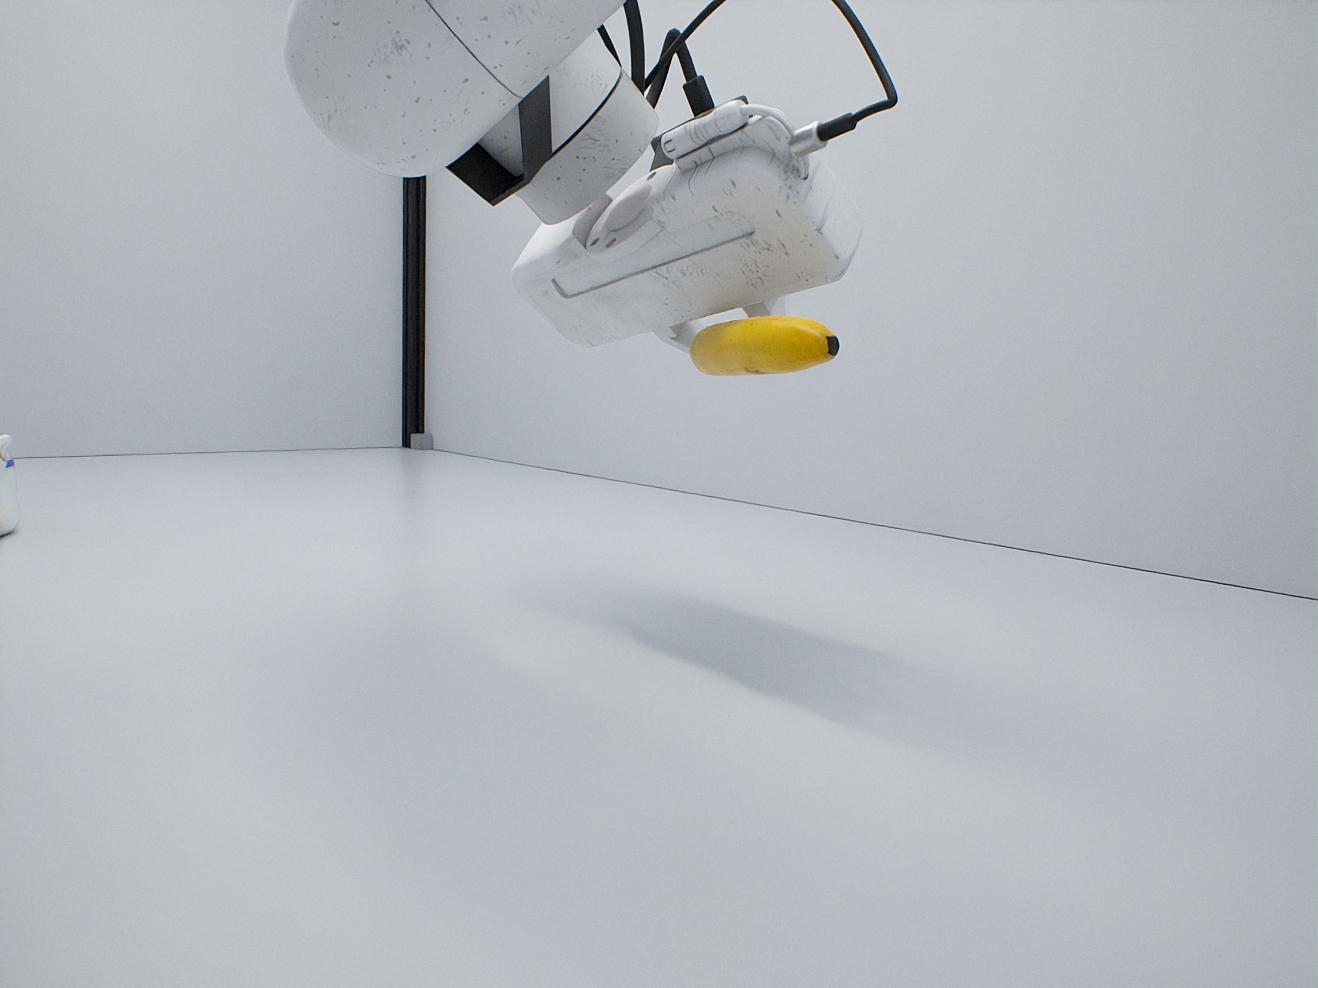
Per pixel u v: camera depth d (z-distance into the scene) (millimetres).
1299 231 623
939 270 823
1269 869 263
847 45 880
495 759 316
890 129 851
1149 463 702
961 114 798
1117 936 227
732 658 442
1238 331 653
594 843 262
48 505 807
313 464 1225
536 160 361
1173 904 242
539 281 481
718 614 524
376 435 1513
